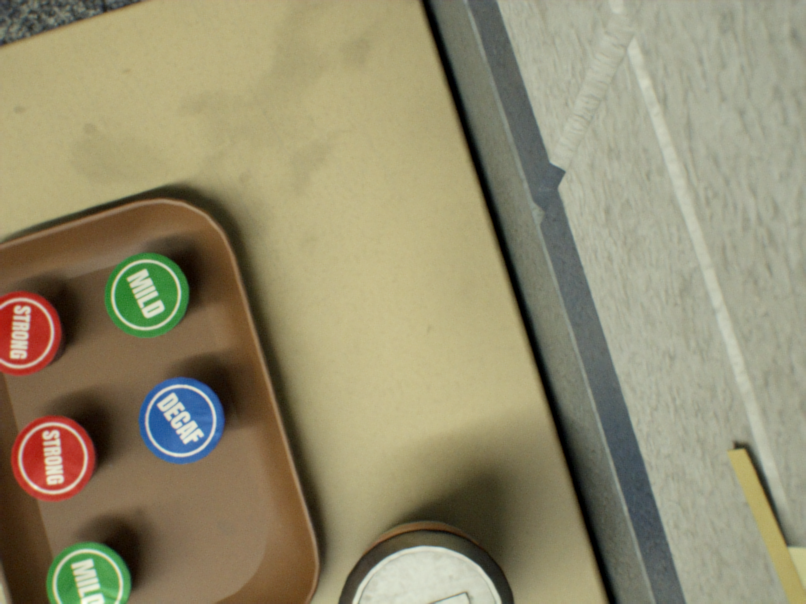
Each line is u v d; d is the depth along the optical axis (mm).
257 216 609
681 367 332
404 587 478
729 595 350
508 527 590
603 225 378
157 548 585
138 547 586
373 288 604
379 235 607
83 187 612
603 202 369
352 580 486
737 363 281
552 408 630
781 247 227
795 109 200
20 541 581
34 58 620
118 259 601
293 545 580
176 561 585
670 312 326
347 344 601
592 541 624
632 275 359
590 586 586
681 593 422
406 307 603
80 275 601
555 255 483
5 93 618
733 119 232
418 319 602
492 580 479
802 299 224
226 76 617
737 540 323
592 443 528
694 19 237
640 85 290
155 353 596
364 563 487
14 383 595
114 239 598
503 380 598
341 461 594
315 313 603
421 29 619
